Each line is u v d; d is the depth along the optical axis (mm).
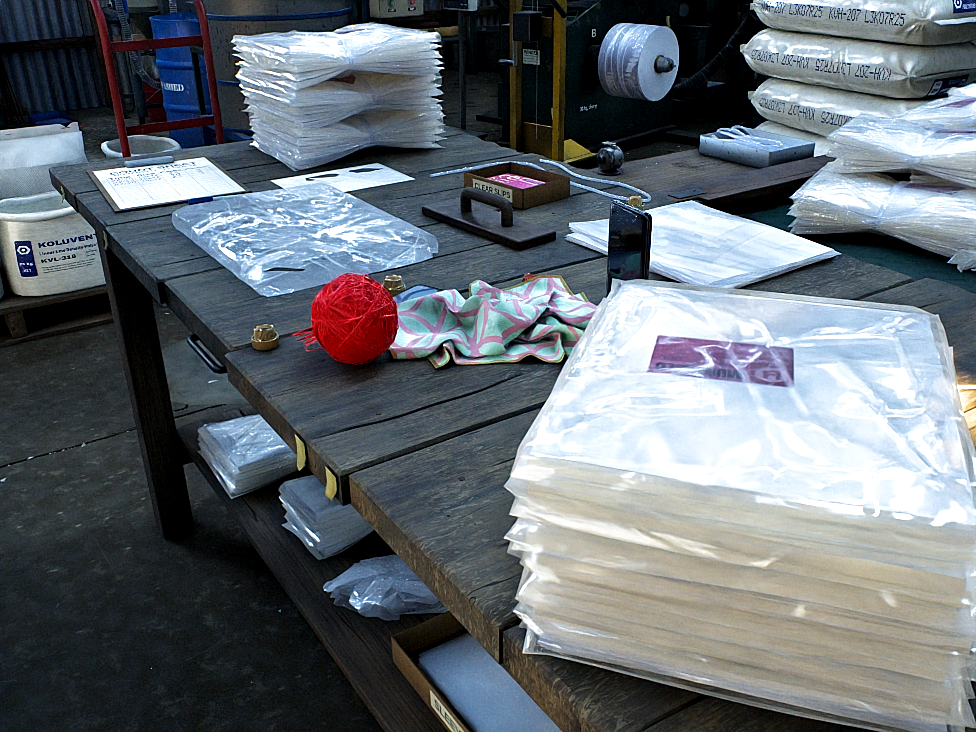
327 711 1635
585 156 4596
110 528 2132
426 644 1433
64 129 3321
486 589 671
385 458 838
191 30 5215
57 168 1811
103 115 6547
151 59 6943
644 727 558
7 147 3208
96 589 1940
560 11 3925
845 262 1272
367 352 976
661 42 4643
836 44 2921
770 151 1868
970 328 1070
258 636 1807
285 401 934
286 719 1620
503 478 802
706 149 2008
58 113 6461
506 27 5030
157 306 3338
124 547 2067
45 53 6557
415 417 901
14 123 6280
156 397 1956
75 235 3056
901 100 2825
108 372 2861
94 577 1975
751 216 1699
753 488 520
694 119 6077
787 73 3095
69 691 1686
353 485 811
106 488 2282
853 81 2875
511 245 1343
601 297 1171
